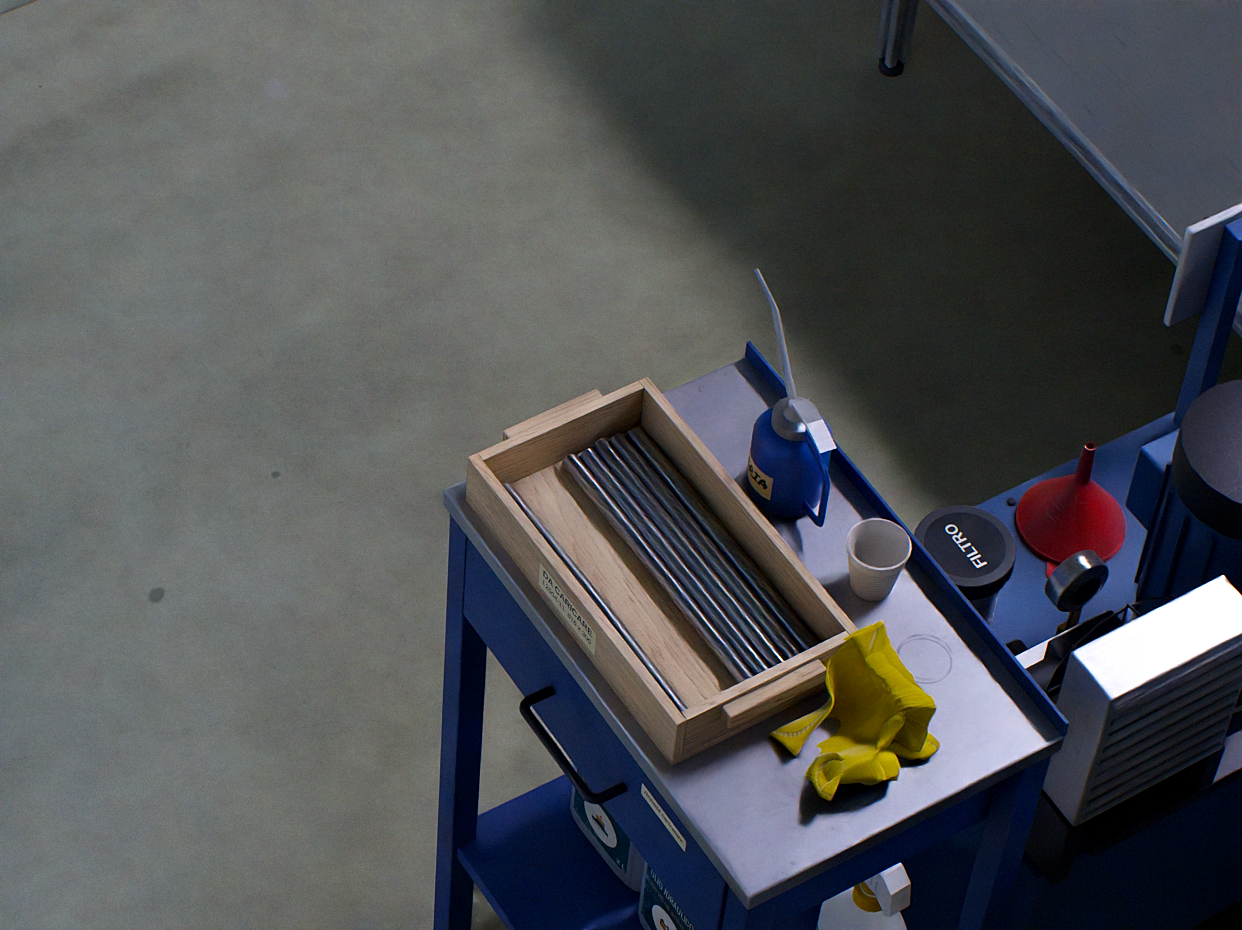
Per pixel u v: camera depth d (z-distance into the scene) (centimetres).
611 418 315.6
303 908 379.1
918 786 295.6
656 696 294.2
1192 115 419.4
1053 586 333.0
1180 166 414.1
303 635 401.3
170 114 452.3
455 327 429.4
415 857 382.9
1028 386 423.1
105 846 384.2
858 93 453.9
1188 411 319.9
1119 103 420.6
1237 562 319.6
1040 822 324.1
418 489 414.0
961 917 323.7
